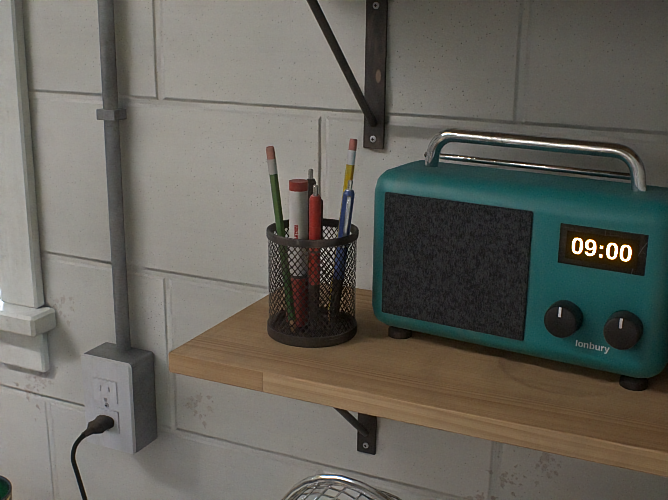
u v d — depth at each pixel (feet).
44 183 3.630
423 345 2.613
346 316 2.774
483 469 3.100
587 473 2.941
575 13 2.612
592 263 2.254
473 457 3.105
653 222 2.160
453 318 2.488
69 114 3.491
